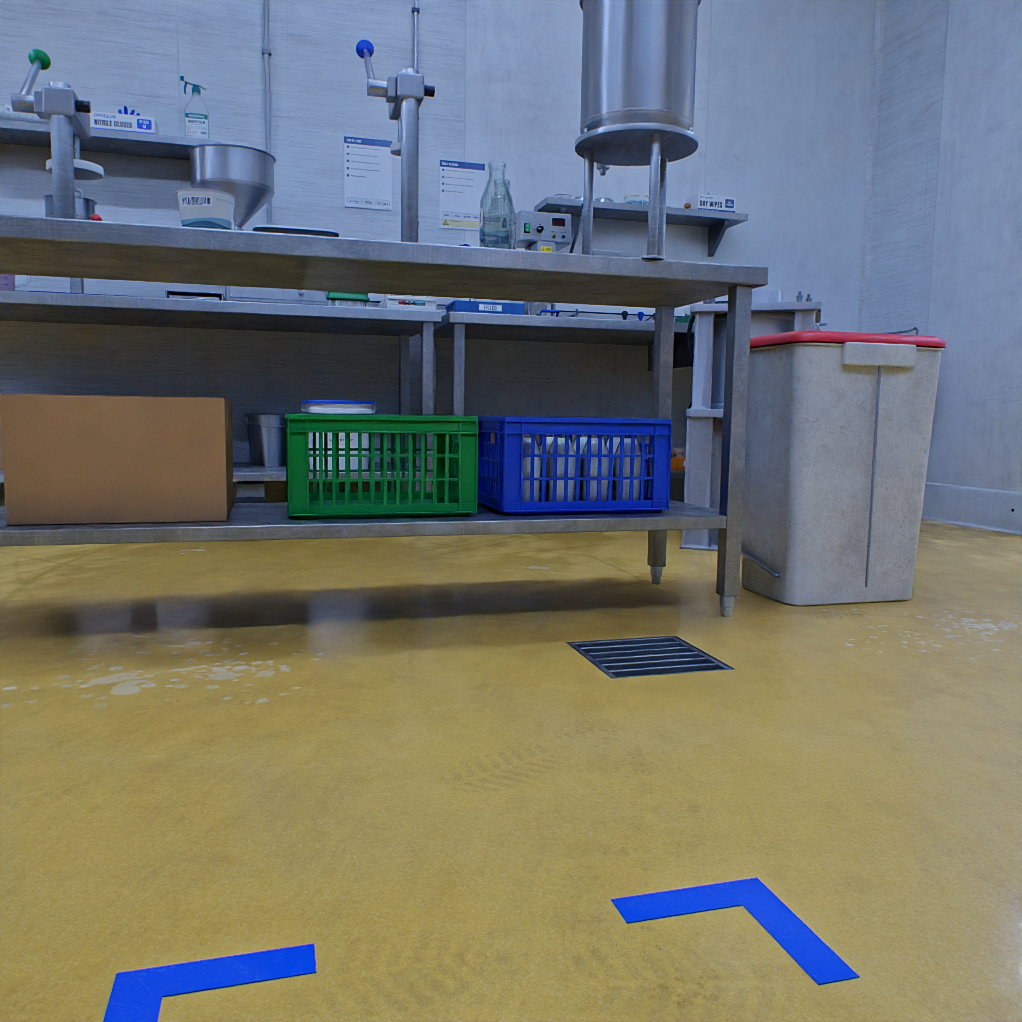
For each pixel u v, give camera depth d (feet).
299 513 5.853
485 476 6.830
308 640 5.750
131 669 5.055
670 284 6.314
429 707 4.484
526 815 3.297
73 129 5.615
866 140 14.463
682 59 5.917
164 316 10.312
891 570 7.194
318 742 3.989
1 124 10.429
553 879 2.847
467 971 2.372
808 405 6.766
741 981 2.348
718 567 6.621
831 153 14.312
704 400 9.743
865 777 3.693
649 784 3.590
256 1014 2.191
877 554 7.132
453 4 12.407
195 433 5.598
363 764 3.749
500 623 6.293
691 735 4.147
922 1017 2.217
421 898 2.724
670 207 12.950
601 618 6.495
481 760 3.811
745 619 6.533
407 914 2.636
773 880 2.861
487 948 2.475
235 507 6.545
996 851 3.076
